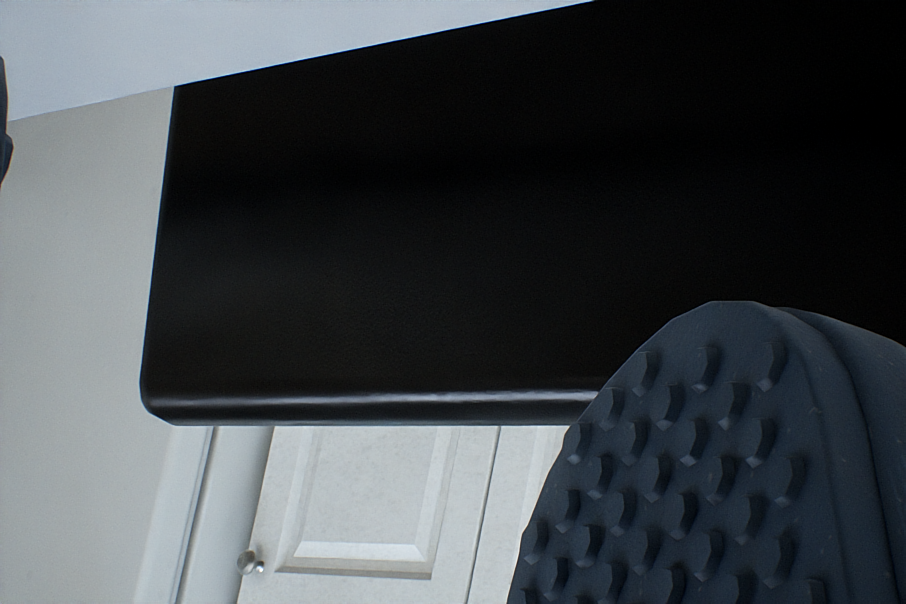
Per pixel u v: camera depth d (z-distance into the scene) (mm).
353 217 871
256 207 911
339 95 889
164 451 2724
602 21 801
